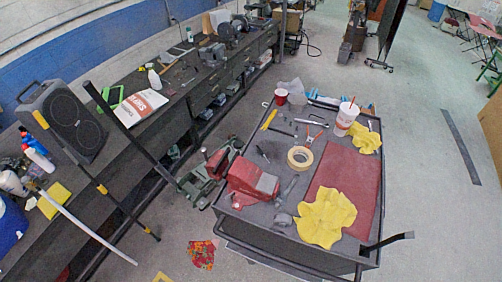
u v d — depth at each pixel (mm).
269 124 1111
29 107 771
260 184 732
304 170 894
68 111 985
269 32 2845
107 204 1248
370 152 930
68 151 920
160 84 1686
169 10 2120
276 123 1115
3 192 949
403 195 1737
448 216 1515
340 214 709
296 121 1122
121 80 1867
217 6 2848
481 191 1633
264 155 953
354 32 3522
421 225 1502
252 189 722
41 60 1165
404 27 5688
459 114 2564
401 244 1415
